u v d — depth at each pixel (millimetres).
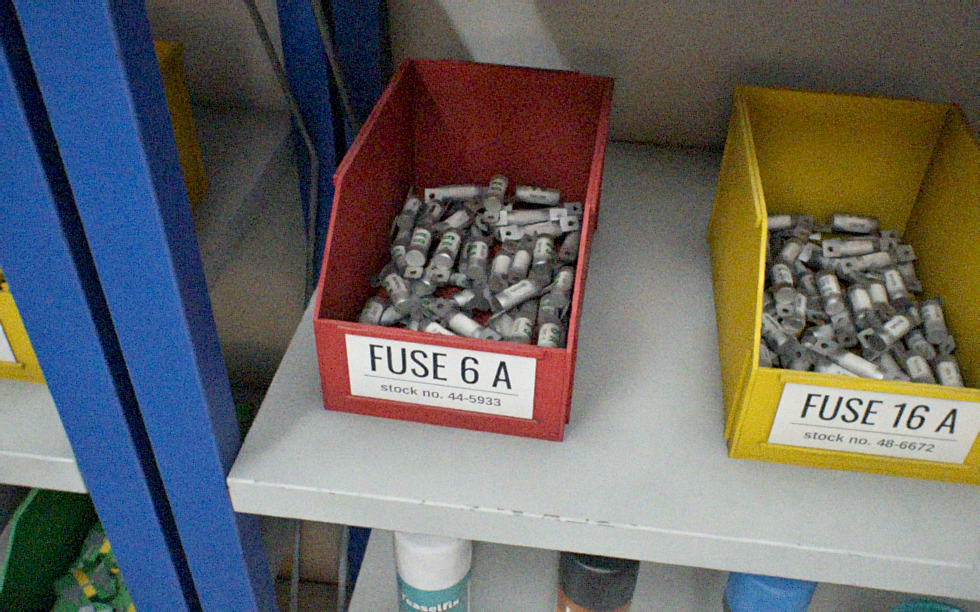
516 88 674
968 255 587
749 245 551
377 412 565
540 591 912
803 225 698
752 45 791
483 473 535
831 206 703
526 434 556
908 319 596
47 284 447
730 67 805
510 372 525
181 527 560
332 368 547
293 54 807
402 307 603
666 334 638
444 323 596
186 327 455
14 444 541
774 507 522
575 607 738
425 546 712
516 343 515
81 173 403
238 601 605
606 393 590
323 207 906
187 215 441
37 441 543
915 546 504
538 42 813
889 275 635
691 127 845
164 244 423
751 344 515
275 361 1101
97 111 382
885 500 528
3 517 946
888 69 789
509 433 558
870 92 804
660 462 546
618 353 621
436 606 756
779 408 519
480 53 826
